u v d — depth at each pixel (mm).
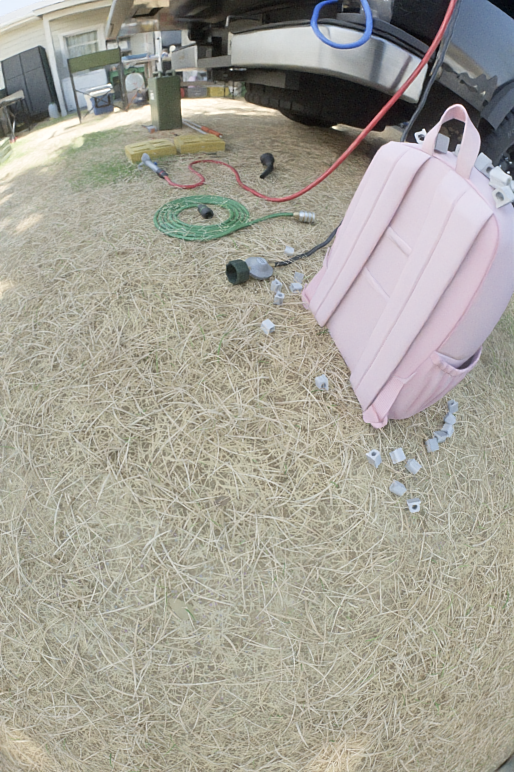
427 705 208
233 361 477
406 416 389
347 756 184
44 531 352
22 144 1797
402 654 259
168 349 473
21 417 429
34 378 463
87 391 452
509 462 390
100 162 974
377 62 250
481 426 427
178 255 580
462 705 184
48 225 711
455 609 285
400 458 387
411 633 271
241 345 481
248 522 355
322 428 427
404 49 188
